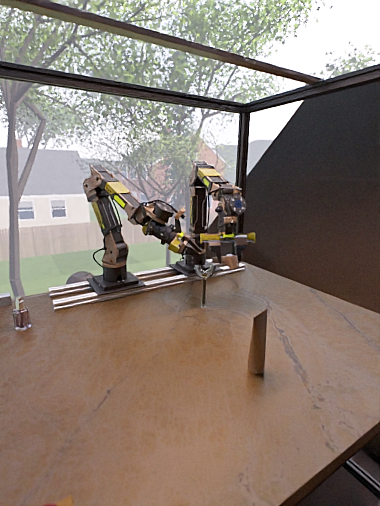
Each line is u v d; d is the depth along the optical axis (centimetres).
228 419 54.1
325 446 48.9
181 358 71.9
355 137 262.8
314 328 86.5
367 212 208.7
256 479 43.5
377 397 59.8
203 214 121.9
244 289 115.5
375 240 192.2
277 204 276.7
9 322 88.6
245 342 79.0
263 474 44.3
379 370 68.1
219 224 95.6
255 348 64.3
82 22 62.2
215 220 328.6
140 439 49.9
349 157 252.7
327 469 46.3
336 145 272.9
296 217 250.7
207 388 61.9
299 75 95.5
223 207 92.3
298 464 45.8
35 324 87.5
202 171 107.9
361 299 175.5
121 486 42.4
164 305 100.9
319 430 52.0
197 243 124.2
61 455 47.0
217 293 111.4
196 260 126.3
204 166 111.5
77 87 95.8
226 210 92.4
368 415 55.3
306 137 311.4
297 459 46.6
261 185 311.9
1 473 44.1
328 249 211.2
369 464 130.2
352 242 202.1
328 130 294.2
